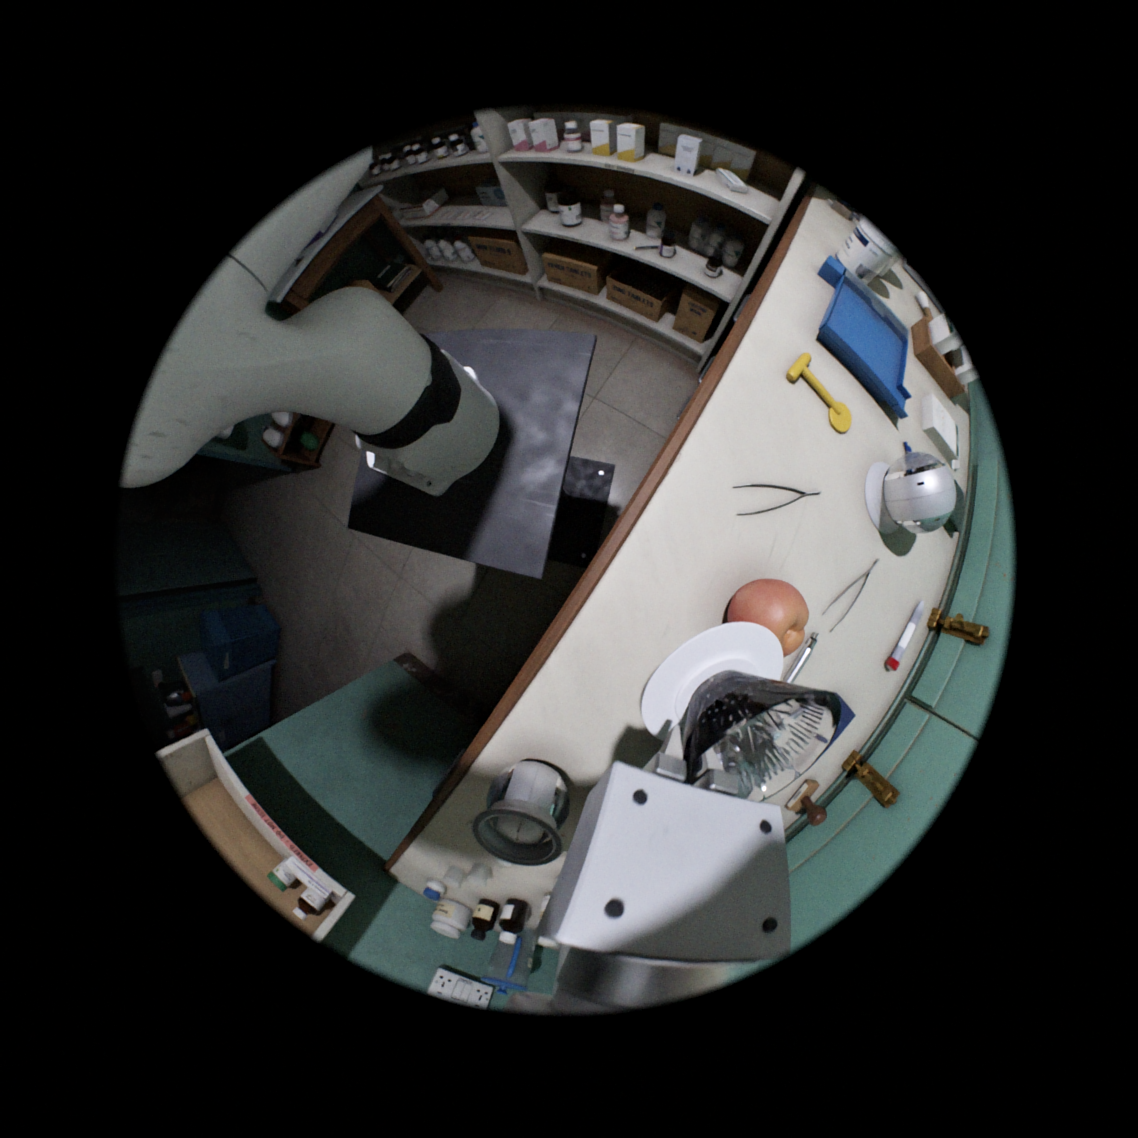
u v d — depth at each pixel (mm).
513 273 1008
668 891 51
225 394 69
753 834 69
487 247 866
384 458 306
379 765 700
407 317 1238
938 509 138
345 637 1394
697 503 268
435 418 236
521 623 1238
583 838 78
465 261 1023
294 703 1548
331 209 54
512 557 348
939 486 132
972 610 145
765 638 166
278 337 80
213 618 1027
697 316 800
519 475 341
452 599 1276
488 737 313
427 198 684
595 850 64
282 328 81
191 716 761
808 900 132
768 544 260
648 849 66
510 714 308
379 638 1357
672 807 82
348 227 509
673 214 540
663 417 1108
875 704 241
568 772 303
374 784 628
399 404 194
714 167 266
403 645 1333
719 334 781
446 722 1070
